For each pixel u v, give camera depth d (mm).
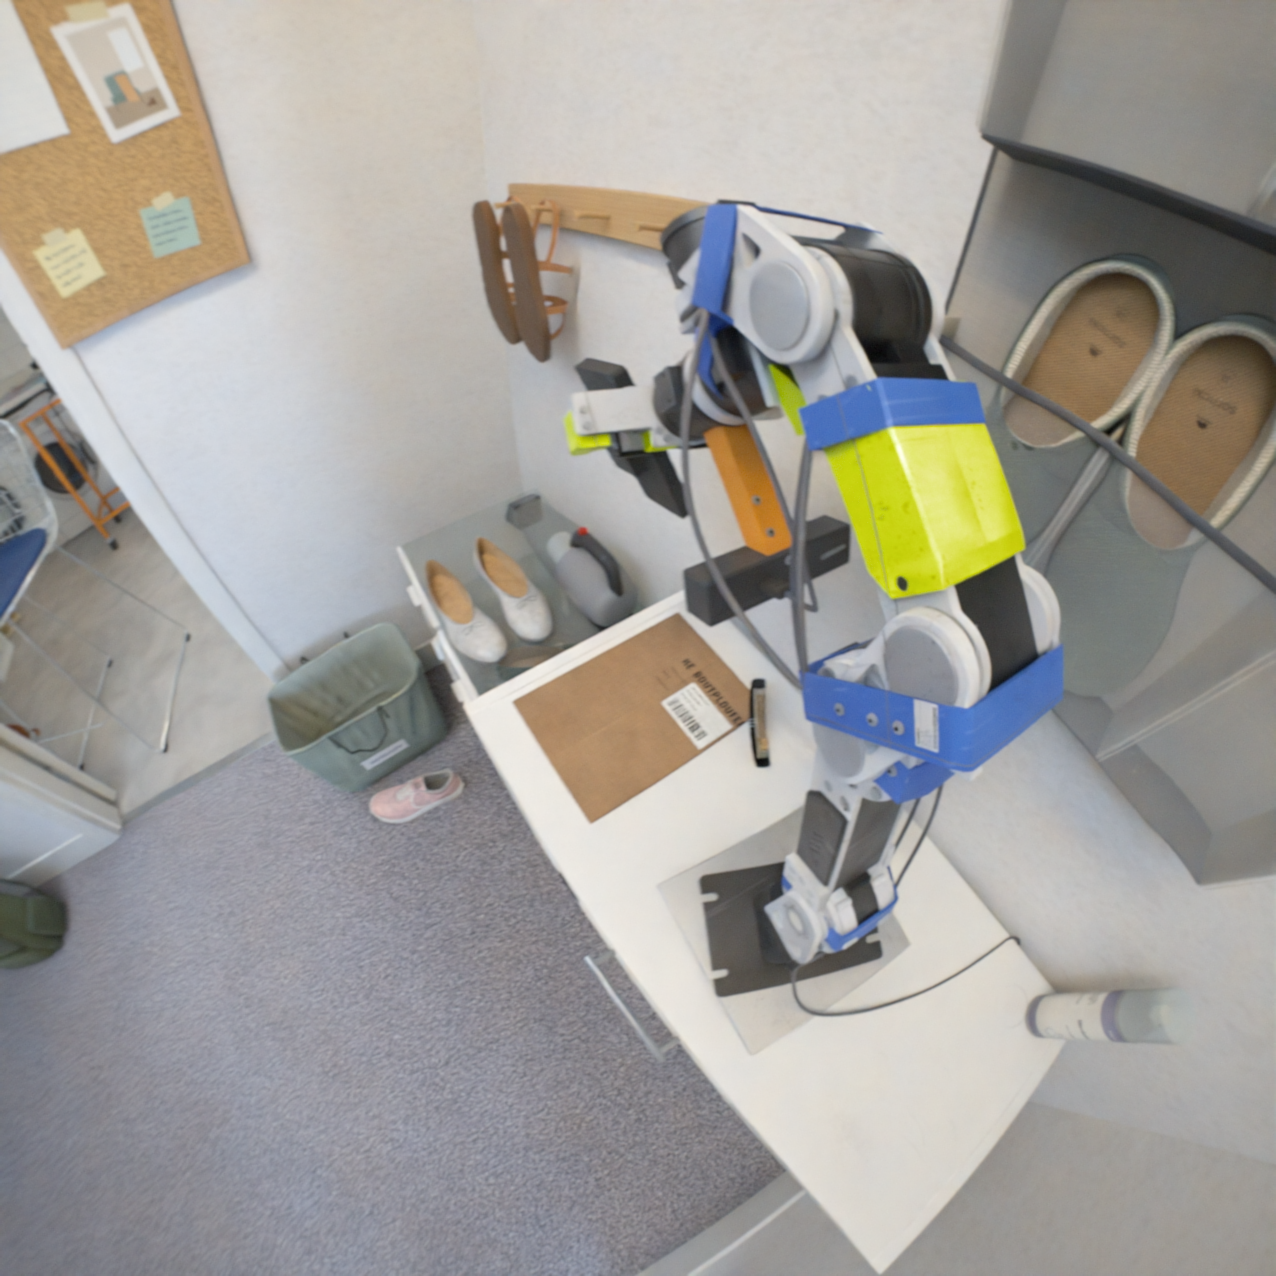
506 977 989
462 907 1086
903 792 207
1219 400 129
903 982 401
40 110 215
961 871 481
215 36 276
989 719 150
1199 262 115
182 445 654
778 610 607
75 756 1193
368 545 1081
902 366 159
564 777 546
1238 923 186
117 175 317
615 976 1001
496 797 1266
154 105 287
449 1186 659
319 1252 512
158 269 436
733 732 587
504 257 618
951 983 392
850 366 158
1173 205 102
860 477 172
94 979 782
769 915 389
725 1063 366
